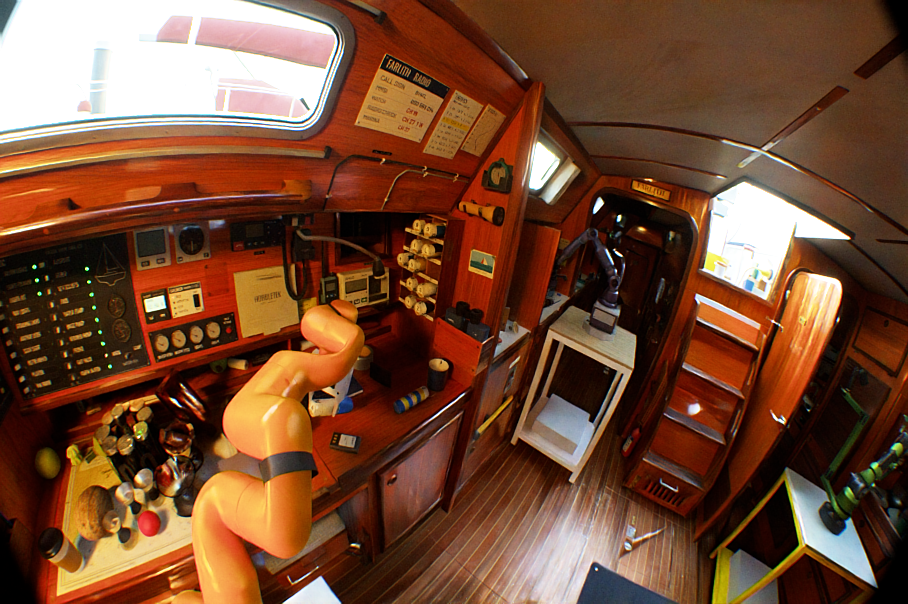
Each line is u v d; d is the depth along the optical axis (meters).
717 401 1.248
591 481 1.553
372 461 0.656
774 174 0.559
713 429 1.219
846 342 0.580
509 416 1.637
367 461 0.648
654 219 2.730
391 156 0.627
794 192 0.541
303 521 0.246
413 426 0.831
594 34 0.407
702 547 0.915
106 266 0.321
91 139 0.133
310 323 0.503
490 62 0.563
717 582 0.605
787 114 0.276
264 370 0.346
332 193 0.593
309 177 0.517
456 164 0.807
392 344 1.236
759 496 1.020
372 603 0.776
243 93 1.629
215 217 0.408
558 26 0.416
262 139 0.382
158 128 0.220
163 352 0.478
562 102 0.800
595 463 1.703
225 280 0.627
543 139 0.980
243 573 0.178
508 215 0.829
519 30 0.459
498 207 0.811
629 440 1.640
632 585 0.843
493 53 0.539
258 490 0.242
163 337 0.479
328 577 0.825
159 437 0.397
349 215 1.036
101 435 0.247
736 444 1.079
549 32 0.444
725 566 0.655
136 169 0.225
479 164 0.872
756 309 1.160
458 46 0.483
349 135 0.507
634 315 5.074
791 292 0.920
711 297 1.406
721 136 0.583
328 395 0.840
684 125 0.650
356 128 0.505
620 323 4.491
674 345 1.630
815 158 0.299
